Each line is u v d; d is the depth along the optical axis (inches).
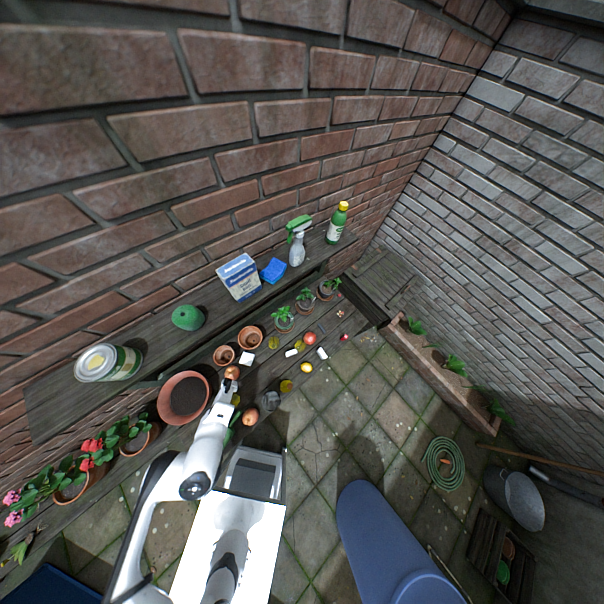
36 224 9.01
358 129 19.37
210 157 12.55
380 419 61.39
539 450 55.34
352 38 11.93
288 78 11.53
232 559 22.66
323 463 53.53
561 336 35.70
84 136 7.99
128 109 8.35
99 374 13.79
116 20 6.37
